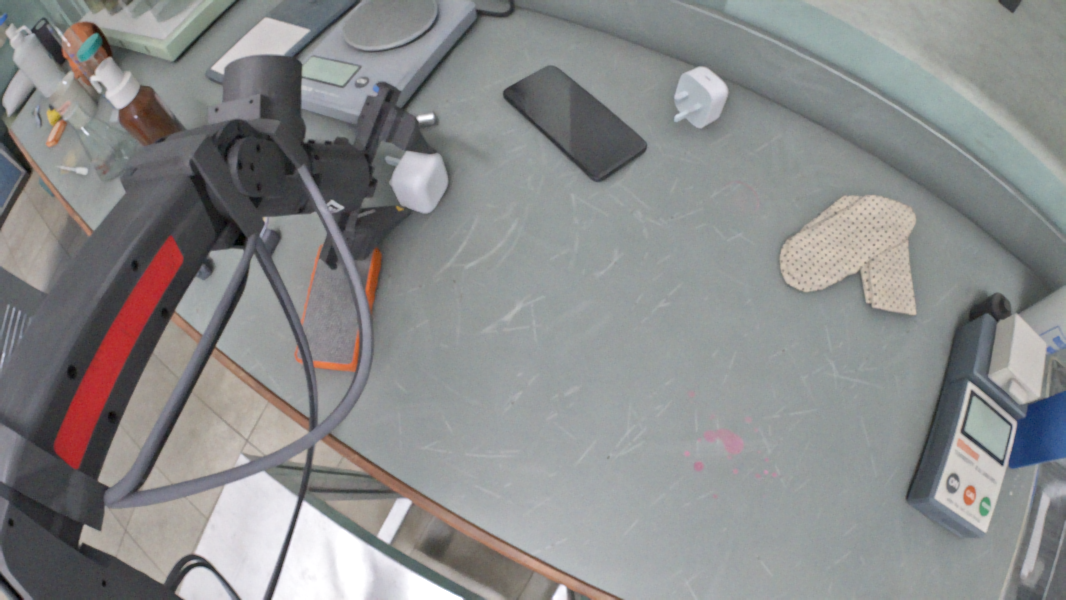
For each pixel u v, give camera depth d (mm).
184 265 211
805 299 469
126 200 198
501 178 526
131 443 1303
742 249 490
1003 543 355
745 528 397
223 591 425
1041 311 394
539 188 520
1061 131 307
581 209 510
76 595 96
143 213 186
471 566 1193
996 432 360
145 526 1205
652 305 472
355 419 442
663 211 507
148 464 151
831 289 472
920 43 376
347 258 290
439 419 441
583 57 588
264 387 453
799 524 394
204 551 441
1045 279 460
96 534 1178
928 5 332
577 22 610
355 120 538
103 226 183
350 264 288
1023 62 292
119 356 162
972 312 449
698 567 387
